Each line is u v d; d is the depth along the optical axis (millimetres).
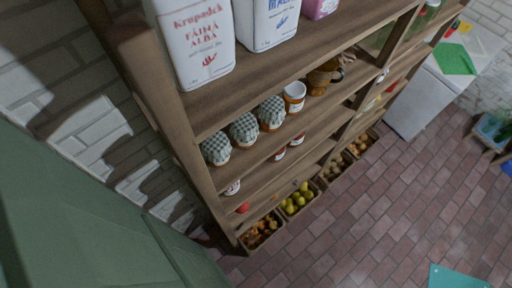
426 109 1983
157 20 312
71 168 464
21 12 363
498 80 2164
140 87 262
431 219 2071
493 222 2055
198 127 420
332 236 2013
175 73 403
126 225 564
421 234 2012
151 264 540
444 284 1821
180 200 1371
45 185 294
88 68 510
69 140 604
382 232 2024
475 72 1724
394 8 589
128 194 977
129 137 756
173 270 673
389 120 2402
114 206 573
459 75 1704
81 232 344
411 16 689
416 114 2096
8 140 274
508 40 1941
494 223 2051
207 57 406
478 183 2225
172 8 304
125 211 632
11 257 187
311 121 785
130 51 223
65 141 598
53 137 565
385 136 2438
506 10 1845
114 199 610
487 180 2240
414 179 2239
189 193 1376
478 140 2445
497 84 2189
